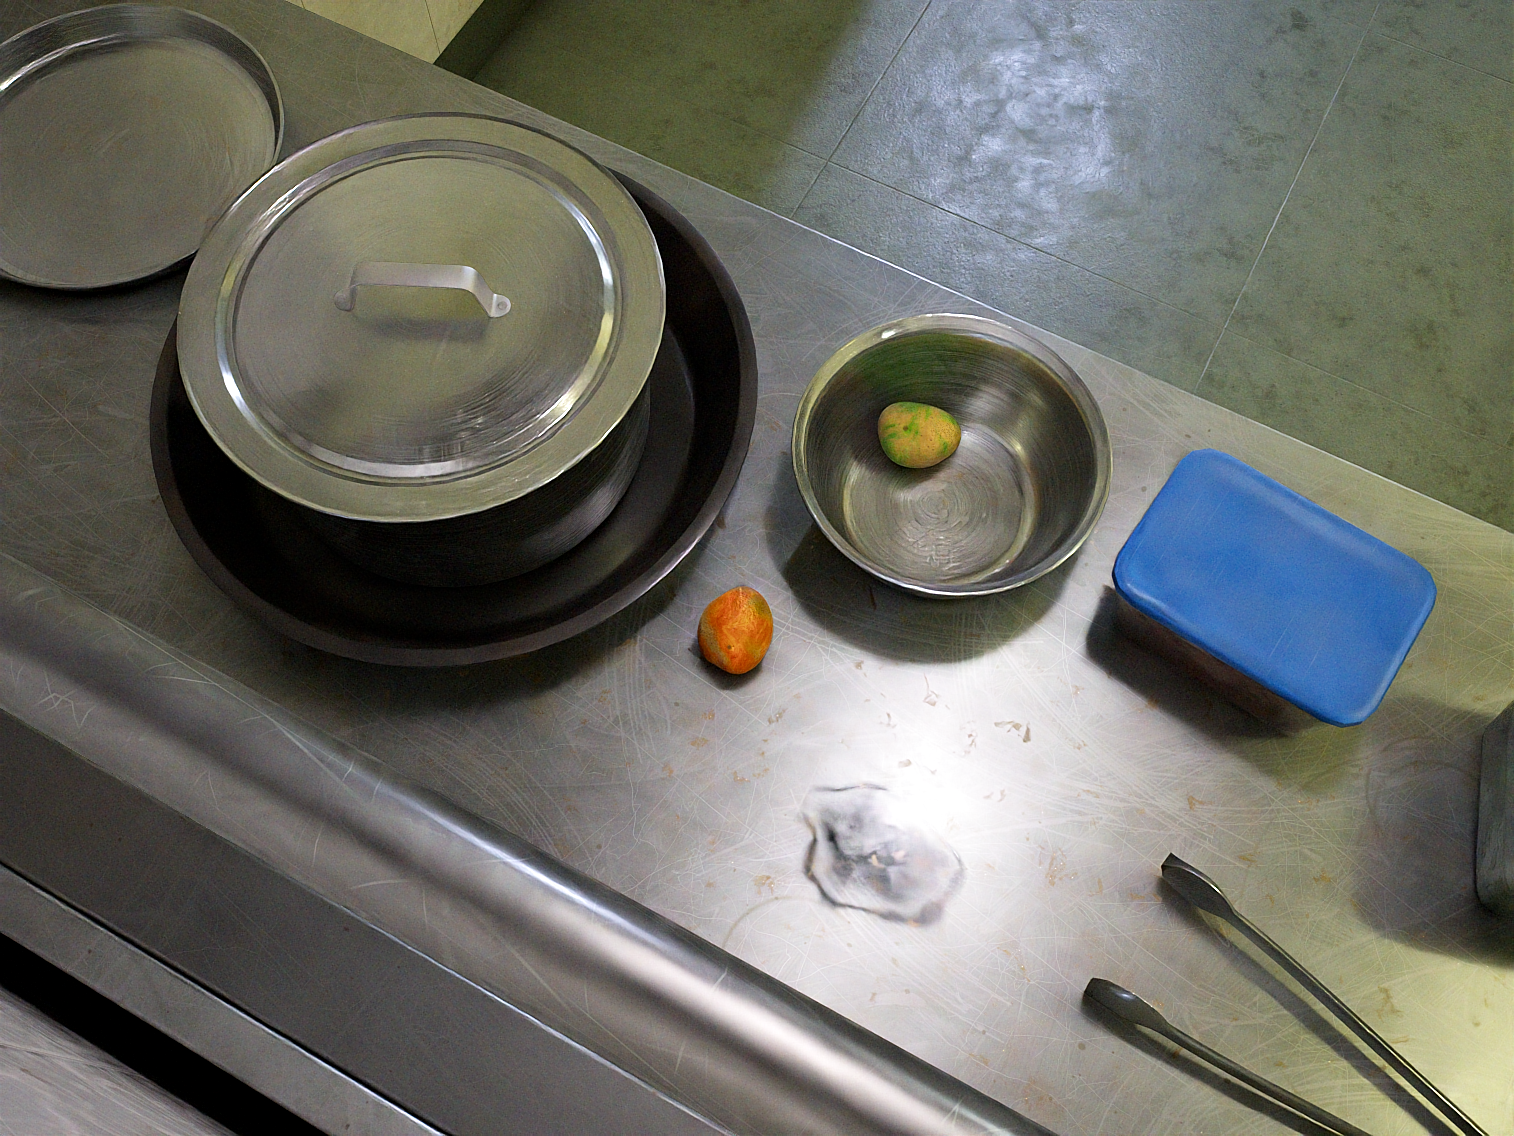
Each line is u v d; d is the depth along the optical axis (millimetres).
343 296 898
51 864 598
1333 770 934
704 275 1027
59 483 1025
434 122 958
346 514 839
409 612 981
